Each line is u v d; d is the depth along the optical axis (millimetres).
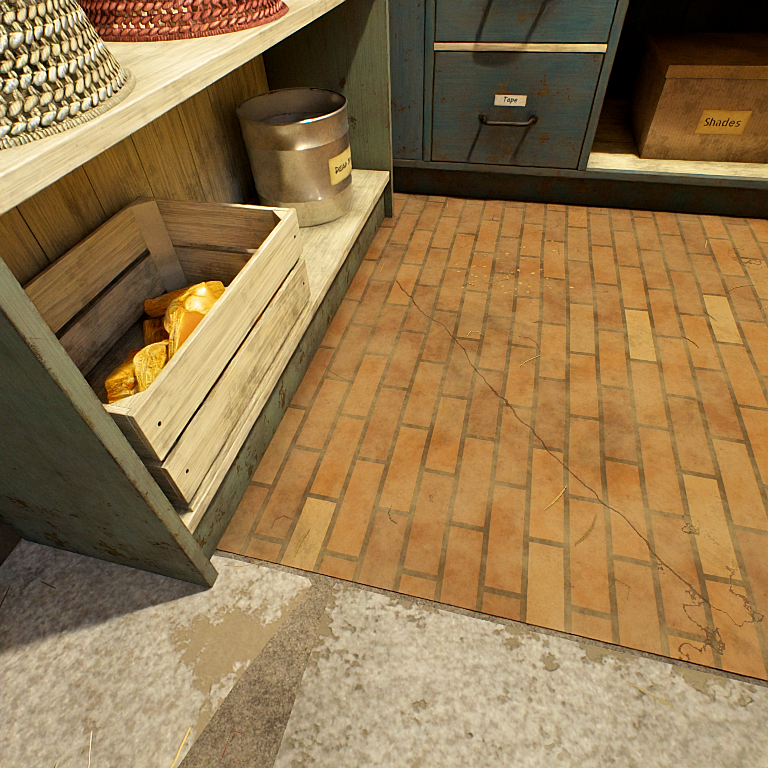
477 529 659
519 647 558
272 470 739
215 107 932
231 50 495
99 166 694
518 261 1102
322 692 535
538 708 517
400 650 561
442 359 891
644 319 945
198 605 606
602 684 530
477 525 663
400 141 1242
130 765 498
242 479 699
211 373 551
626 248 1120
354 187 1126
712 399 799
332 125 897
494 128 1166
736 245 1109
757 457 719
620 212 1236
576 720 509
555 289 1024
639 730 500
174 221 761
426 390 840
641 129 1234
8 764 504
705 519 655
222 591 616
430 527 664
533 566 621
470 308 991
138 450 482
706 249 1103
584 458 730
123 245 728
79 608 609
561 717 511
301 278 759
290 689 540
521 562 625
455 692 530
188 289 702
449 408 809
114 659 567
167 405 482
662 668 538
